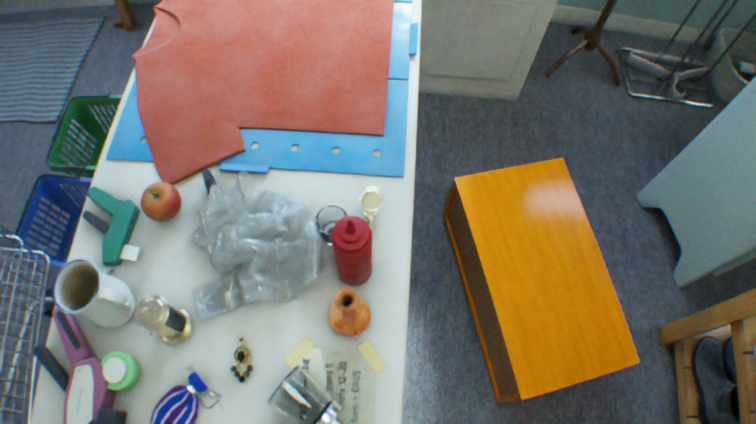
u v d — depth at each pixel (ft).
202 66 3.086
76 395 2.132
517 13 4.646
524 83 6.129
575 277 4.201
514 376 3.860
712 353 4.213
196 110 2.940
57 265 4.261
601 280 4.190
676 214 4.818
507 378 4.170
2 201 5.355
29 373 4.528
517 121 5.880
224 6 3.321
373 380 2.332
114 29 6.511
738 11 5.822
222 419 2.241
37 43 6.425
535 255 4.283
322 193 2.745
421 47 5.243
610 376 4.639
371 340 2.415
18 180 5.478
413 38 3.193
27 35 6.507
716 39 6.064
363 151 2.844
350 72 3.066
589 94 6.088
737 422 3.594
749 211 3.775
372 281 2.541
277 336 2.415
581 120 5.912
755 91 3.411
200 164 2.778
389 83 3.052
